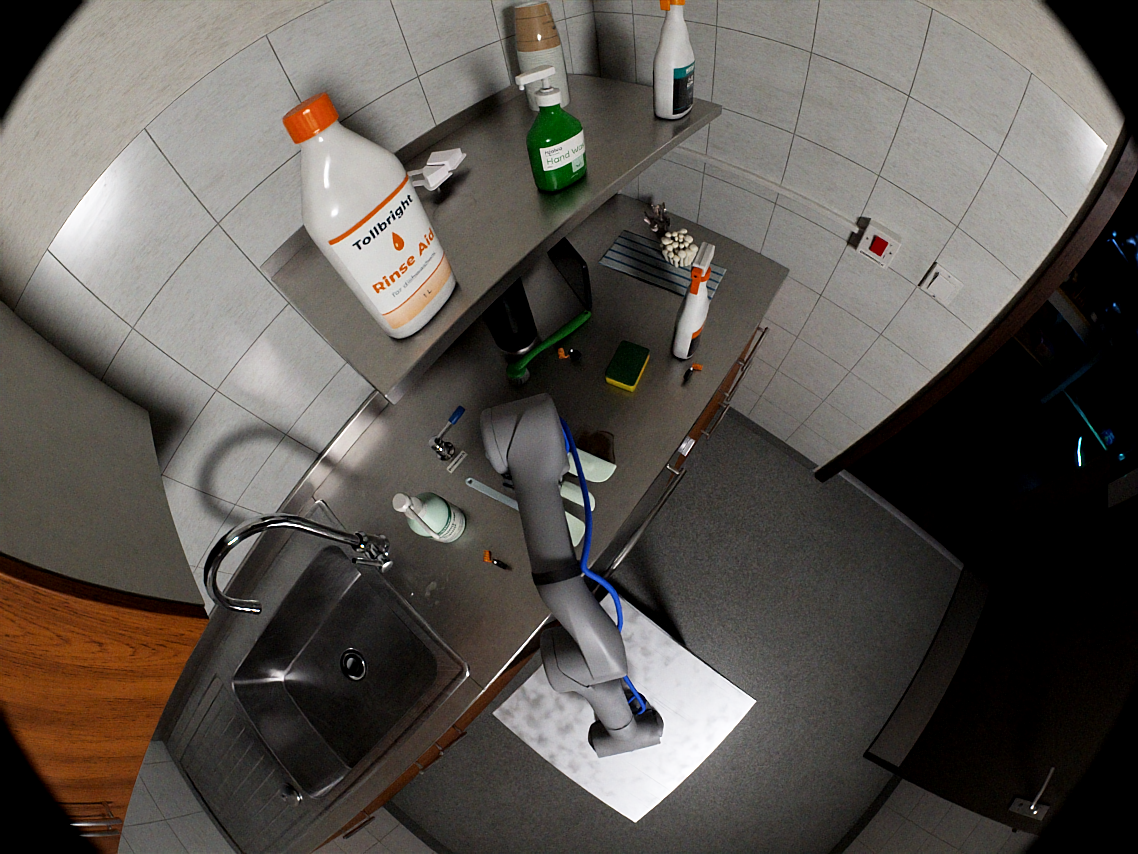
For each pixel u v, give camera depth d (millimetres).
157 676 201
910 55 287
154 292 338
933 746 654
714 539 1502
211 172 323
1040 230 296
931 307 645
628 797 537
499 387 859
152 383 391
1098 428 963
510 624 657
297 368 638
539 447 352
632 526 1216
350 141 224
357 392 801
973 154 332
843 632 1242
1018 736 323
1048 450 1256
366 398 833
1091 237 182
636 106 567
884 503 1422
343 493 803
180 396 447
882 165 510
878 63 348
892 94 378
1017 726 355
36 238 126
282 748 581
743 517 1519
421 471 802
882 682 1099
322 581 797
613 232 1019
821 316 943
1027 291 393
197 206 334
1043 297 359
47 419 164
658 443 763
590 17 606
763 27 437
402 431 847
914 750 727
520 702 649
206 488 558
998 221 374
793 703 1162
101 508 201
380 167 255
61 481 157
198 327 429
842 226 695
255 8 204
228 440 568
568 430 400
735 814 979
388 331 380
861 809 824
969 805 296
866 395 1013
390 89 457
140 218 266
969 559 1204
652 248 974
